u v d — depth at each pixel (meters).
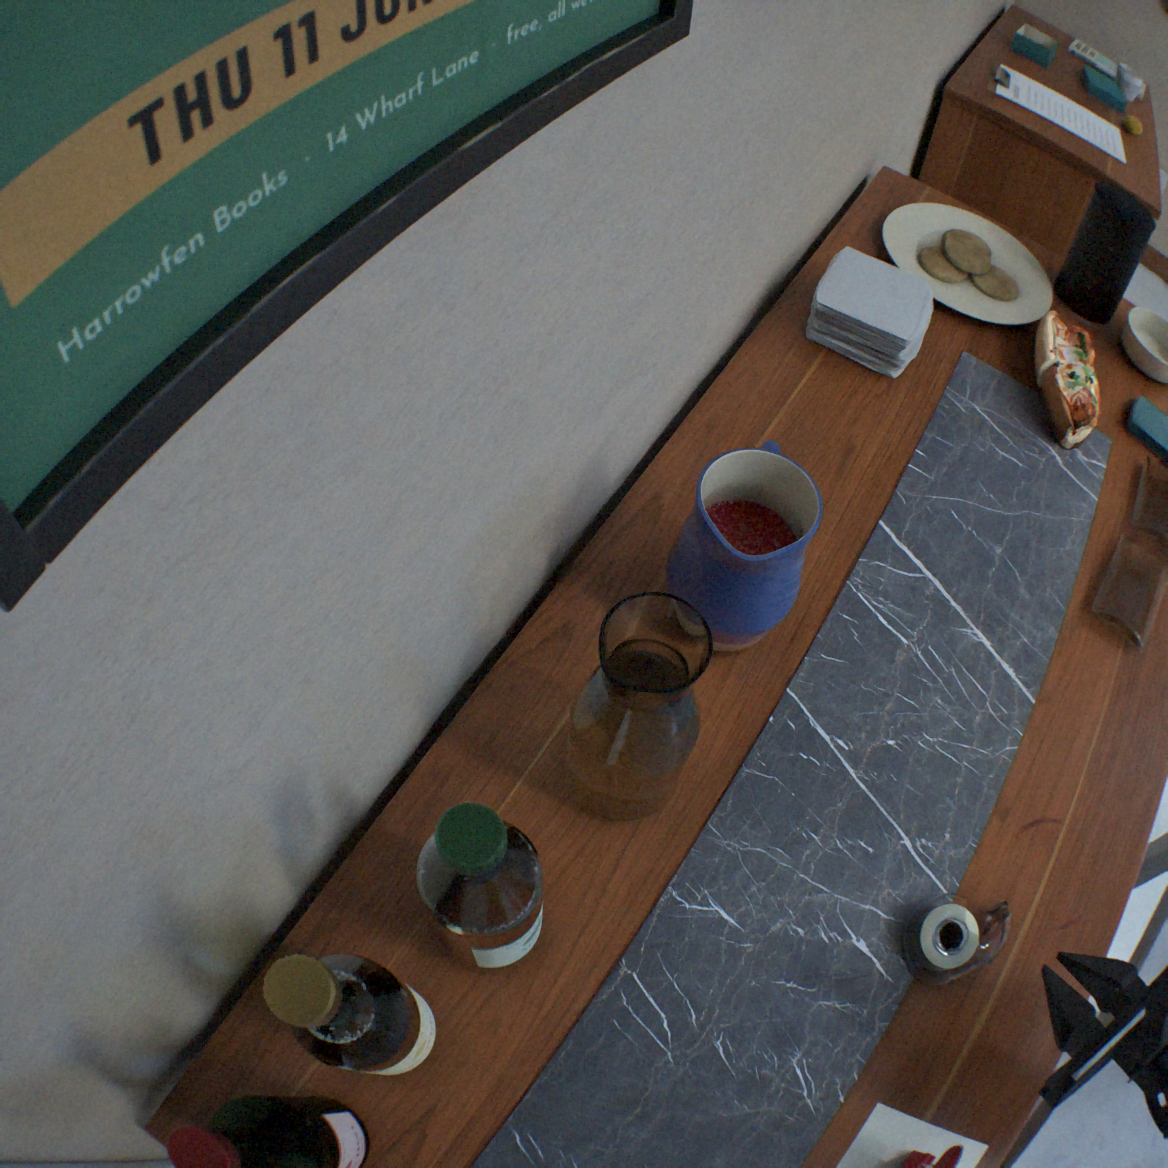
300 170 0.302
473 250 0.461
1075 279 1.073
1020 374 1.040
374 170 0.339
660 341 0.815
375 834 0.734
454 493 0.601
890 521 0.911
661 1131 0.619
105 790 0.402
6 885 0.350
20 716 0.322
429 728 0.800
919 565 0.886
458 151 0.362
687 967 0.689
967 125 1.468
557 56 0.398
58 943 0.410
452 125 0.364
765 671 0.824
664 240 0.691
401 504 0.543
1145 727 0.807
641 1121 0.623
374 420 0.467
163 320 0.284
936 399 1.005
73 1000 0.445
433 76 0.332
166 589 0.380
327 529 0.481
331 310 0.385
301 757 0.593
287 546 0.454
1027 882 0.728
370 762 0.713
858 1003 0.674
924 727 0.800
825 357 1.026
